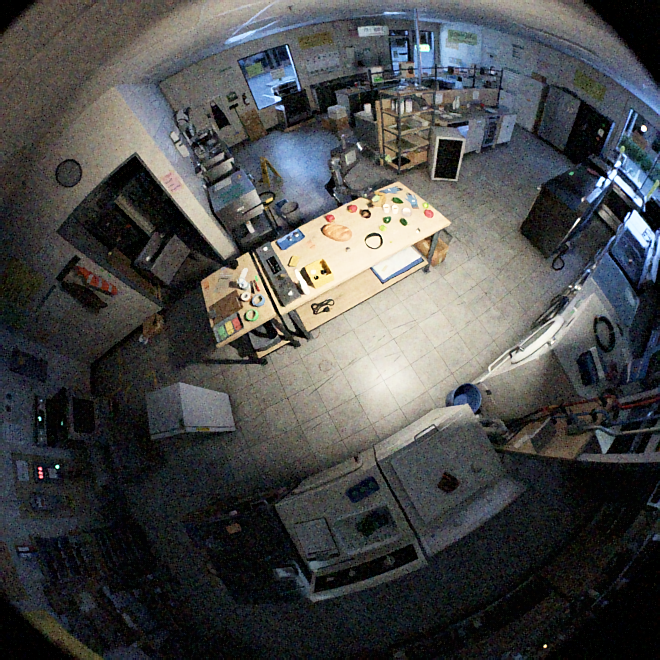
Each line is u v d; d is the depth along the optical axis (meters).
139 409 2.806
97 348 3.194
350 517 1.092
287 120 5.215
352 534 1.035
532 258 2.310
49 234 1.519
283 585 0.877
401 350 2.345
